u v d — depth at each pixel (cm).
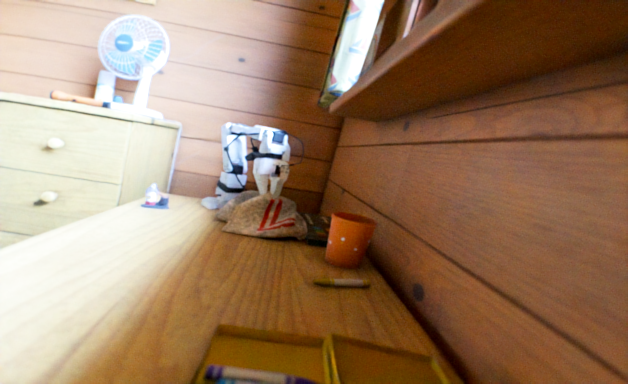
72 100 92.3
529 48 24.5
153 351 24.9
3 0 118.7
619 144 21.6
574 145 25.2
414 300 43.9
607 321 19.7
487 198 34.1
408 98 49.1
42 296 29.5
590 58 24.0
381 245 60.4
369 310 38.1
